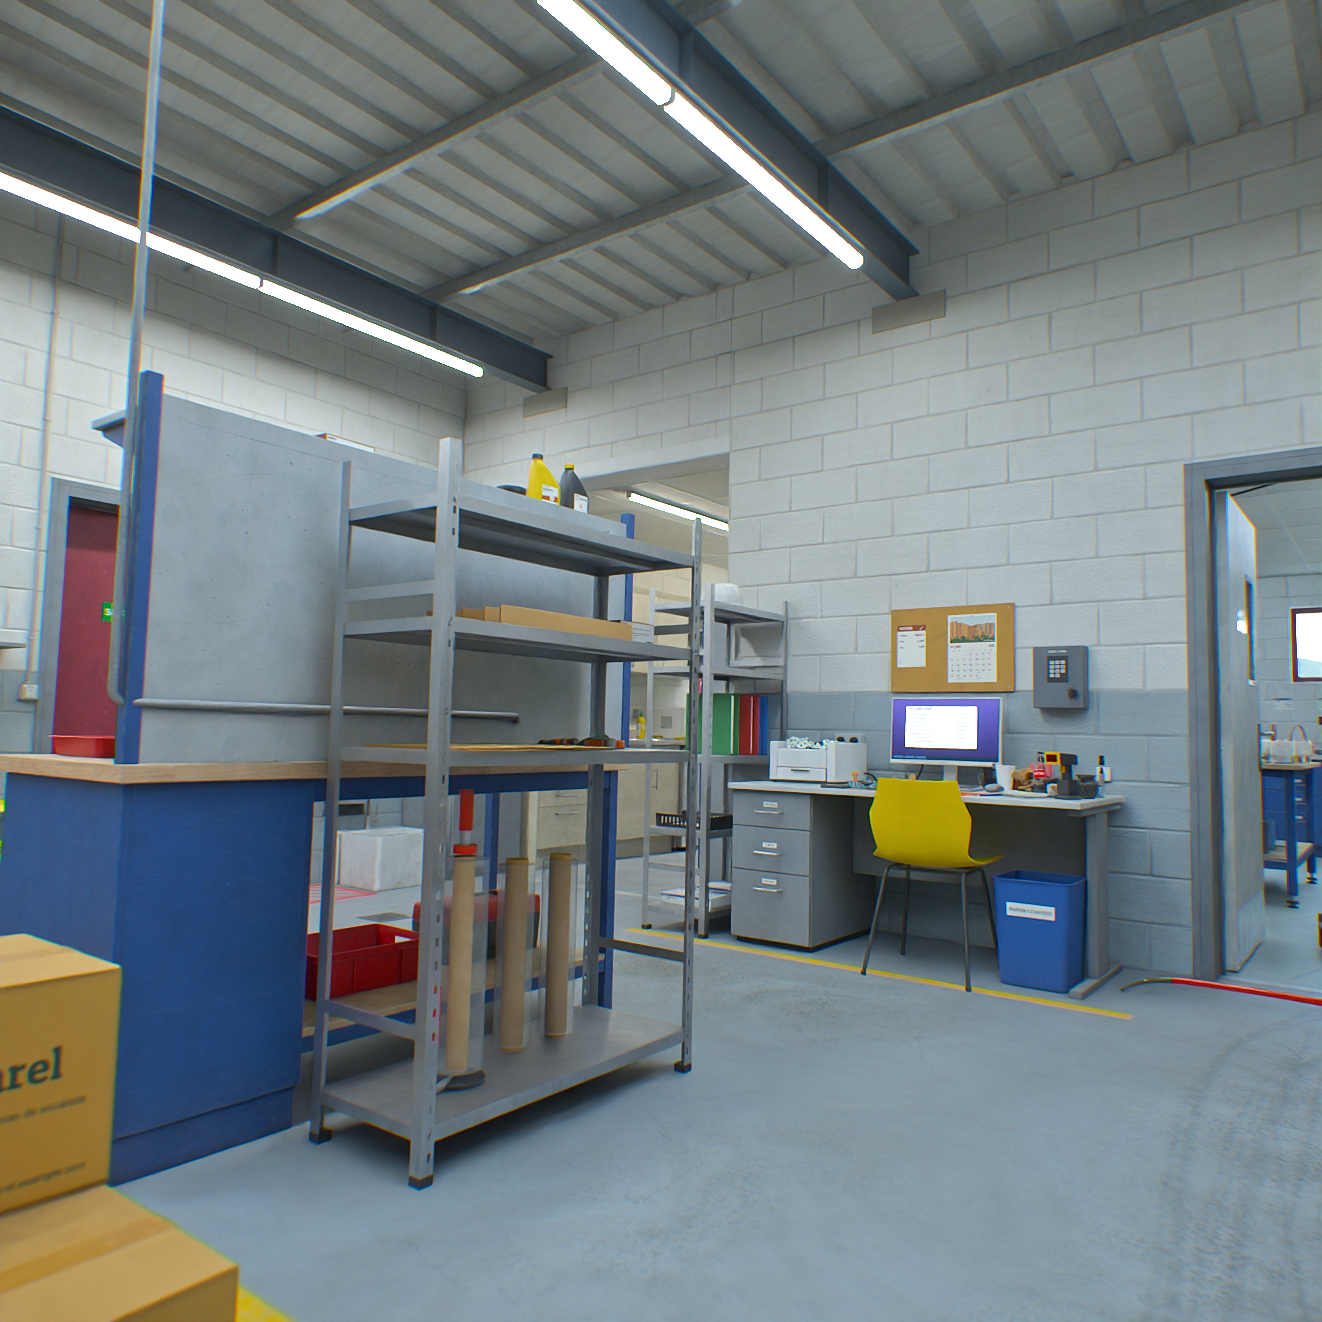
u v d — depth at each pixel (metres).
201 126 4.454
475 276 5.736
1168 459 4.361
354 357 6.450
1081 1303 1.727
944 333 5.033
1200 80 3.954
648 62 3.382
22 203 4.920
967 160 4.535
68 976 1.202
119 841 2.102
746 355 5.753
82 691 5.224
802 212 4.222
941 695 4.896
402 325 5.769
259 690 2.345
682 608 5.197
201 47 3.941
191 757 2.210
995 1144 2.397
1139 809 4.322
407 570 2.701
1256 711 4.997
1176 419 4.354
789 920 4.491
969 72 3.936
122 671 2.114
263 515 2.367
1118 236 4.561
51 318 5.010
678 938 4.713
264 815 2.365
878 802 4.133
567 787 3.215
